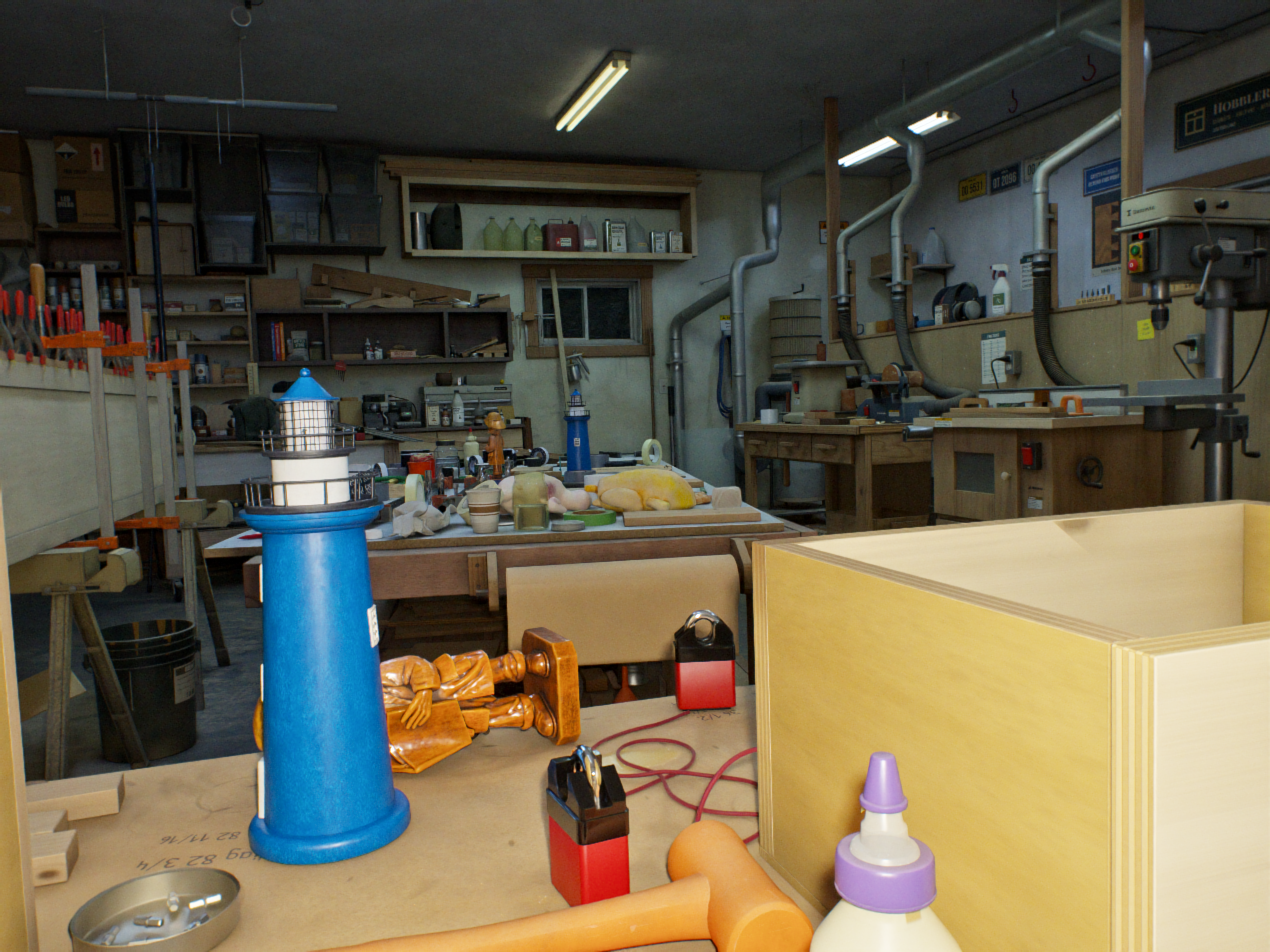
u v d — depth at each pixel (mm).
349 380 6884
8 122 5826
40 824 653
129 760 2616
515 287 7217
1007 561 636
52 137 6163
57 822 656
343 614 635
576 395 3211
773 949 465
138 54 4818
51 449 2427
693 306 7337
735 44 4973
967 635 404
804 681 542
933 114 5726
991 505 3807
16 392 2211
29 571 2266
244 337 6559
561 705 810
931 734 432
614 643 1885
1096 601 662
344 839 626
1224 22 4912
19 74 5034
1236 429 3108
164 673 2882
